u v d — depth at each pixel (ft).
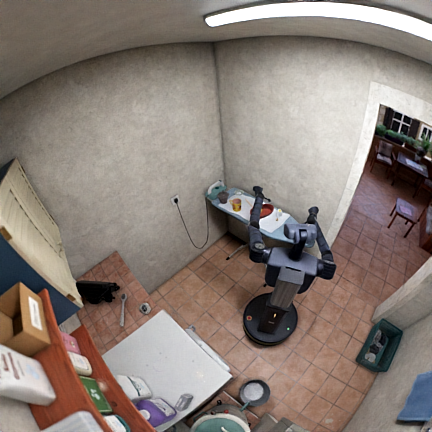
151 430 1.295
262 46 3.528
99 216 4.492
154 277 7.127
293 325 5.310
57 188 3.364
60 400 0.805
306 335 5.688
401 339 4.077
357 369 4.324
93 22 0.976
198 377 2.732
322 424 3.177
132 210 5.205
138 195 5.144
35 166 2.777
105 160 4.002
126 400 1.575
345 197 4.362
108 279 4.580
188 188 6.429
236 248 8.809
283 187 5.737
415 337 3.352
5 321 1.135
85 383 1.459
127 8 0.948
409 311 3.973
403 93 2.112
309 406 3.791
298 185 5.295
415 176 13.080
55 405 0.744
